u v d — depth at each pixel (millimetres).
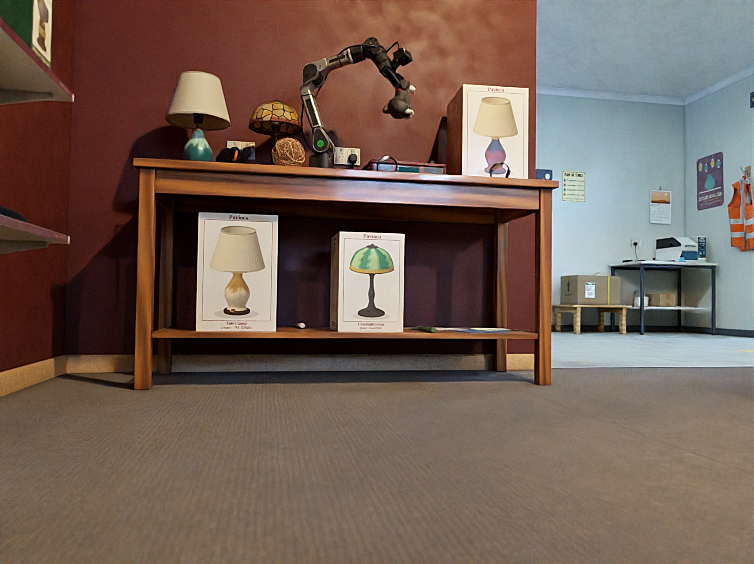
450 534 799
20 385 1976
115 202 2494
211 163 2045
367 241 2233
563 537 794
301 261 2625
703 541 787
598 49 5603
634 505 924
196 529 803
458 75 2778
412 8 2747
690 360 3361
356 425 1486
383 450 1241
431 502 925
